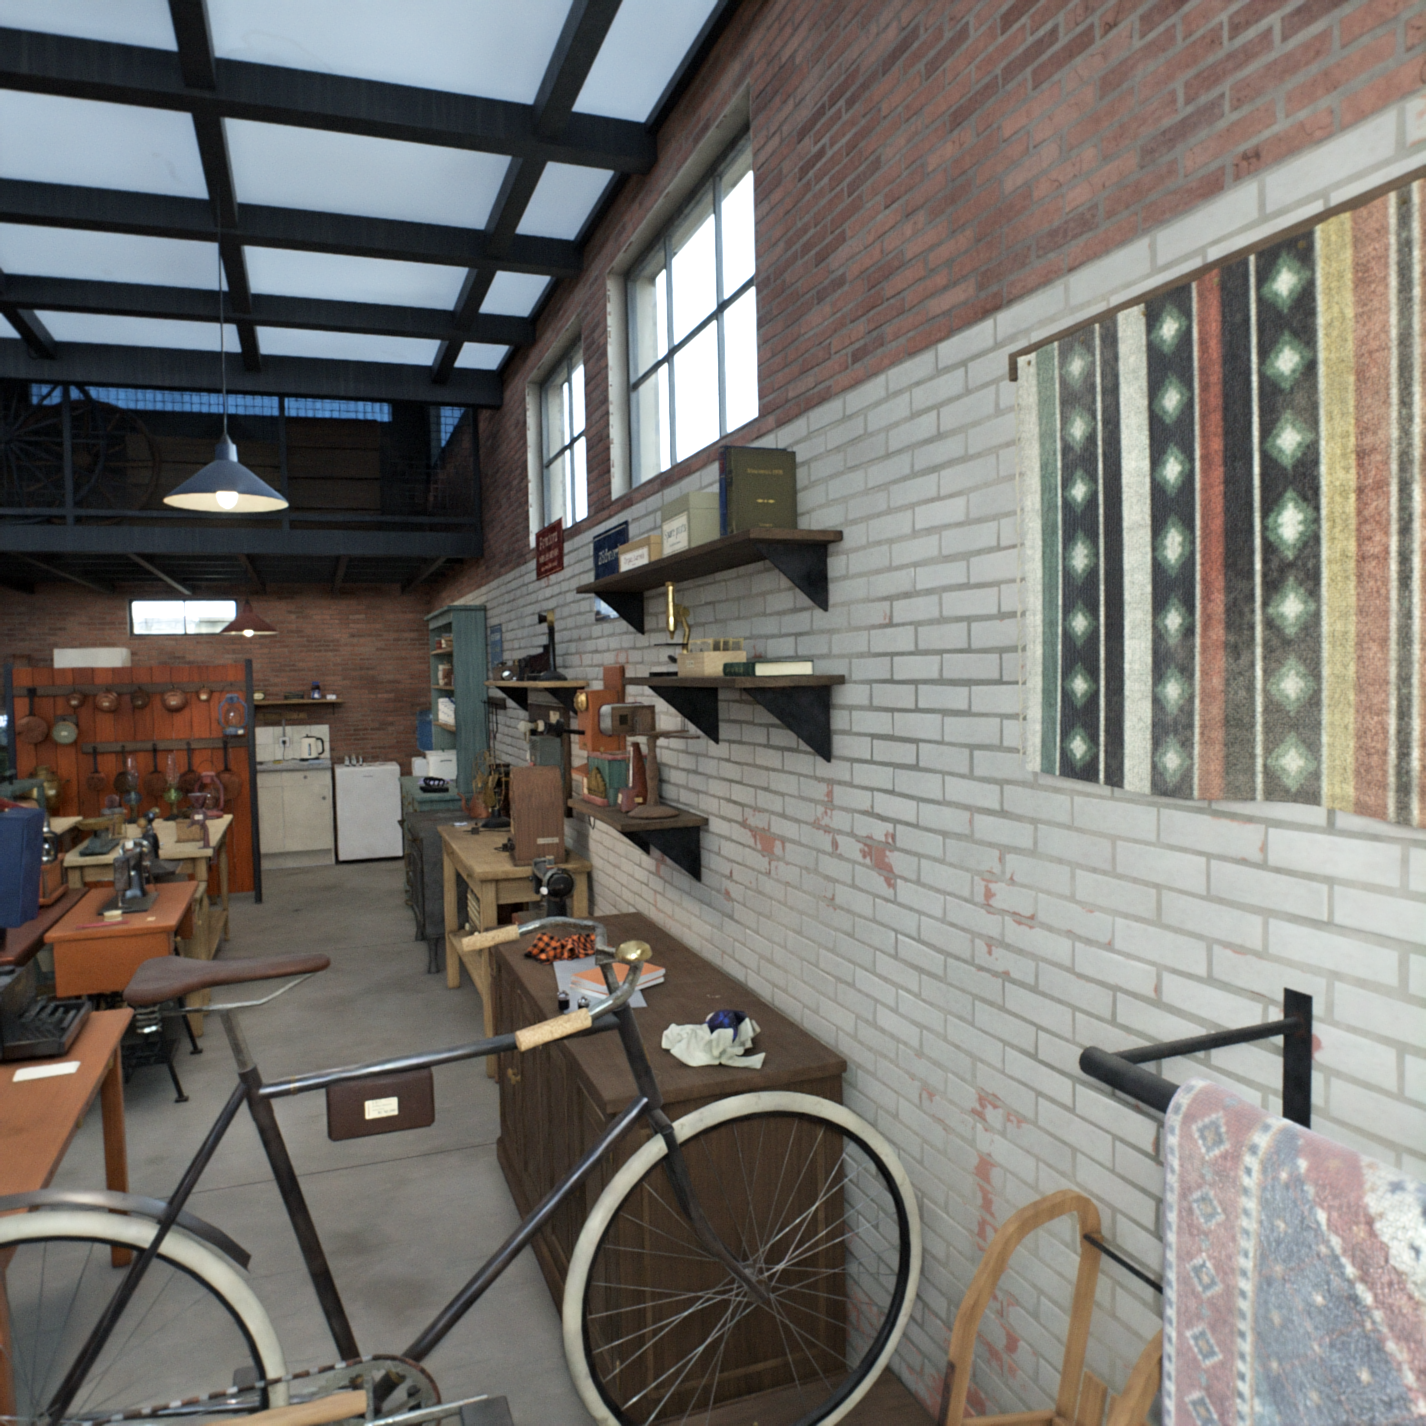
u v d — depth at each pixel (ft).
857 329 7.250
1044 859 5.603
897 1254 7.196
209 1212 10.803
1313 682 3.972
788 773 8.604
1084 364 5.048
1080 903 5.347
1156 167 4.675
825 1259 7.714
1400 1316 2.610
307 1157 12.040
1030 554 5.503
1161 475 4.627
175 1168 11.799
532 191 11.865
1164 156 4.628
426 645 33.458
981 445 5.971
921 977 6.788
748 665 7.543
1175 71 4.532
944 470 6.340
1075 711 5.177
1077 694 5.161
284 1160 5.244
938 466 6.406
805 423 8.070
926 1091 6.776
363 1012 17.269
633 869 12.920
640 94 10.510
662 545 9.478
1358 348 3.720
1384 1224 2.649
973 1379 6.381
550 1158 9.303
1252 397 4.156
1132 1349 5.075
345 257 14.429
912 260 6.584
